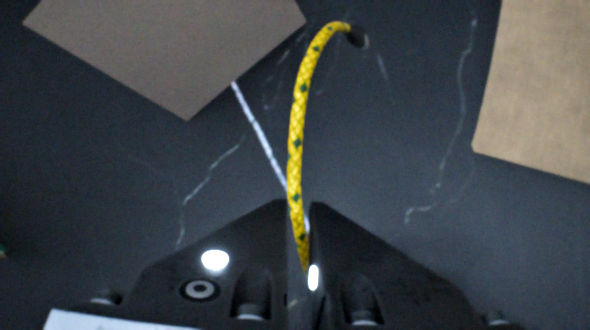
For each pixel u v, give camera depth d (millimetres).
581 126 202
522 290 197
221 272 88
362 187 239
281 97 269
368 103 248
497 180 214
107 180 305
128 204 293
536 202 204
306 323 232
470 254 211
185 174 281
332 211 125
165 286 80
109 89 326
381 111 244
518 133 213
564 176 200
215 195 270
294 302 237
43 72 366
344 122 251
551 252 196
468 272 209
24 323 309
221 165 273
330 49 265
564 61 211
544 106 211
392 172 235
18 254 326
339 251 101
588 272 186
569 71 209
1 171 359
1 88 390
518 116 215
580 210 195
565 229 196
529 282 197
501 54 224
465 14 239
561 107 208
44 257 314
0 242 339
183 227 273
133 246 284
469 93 229
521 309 195
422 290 86
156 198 286
